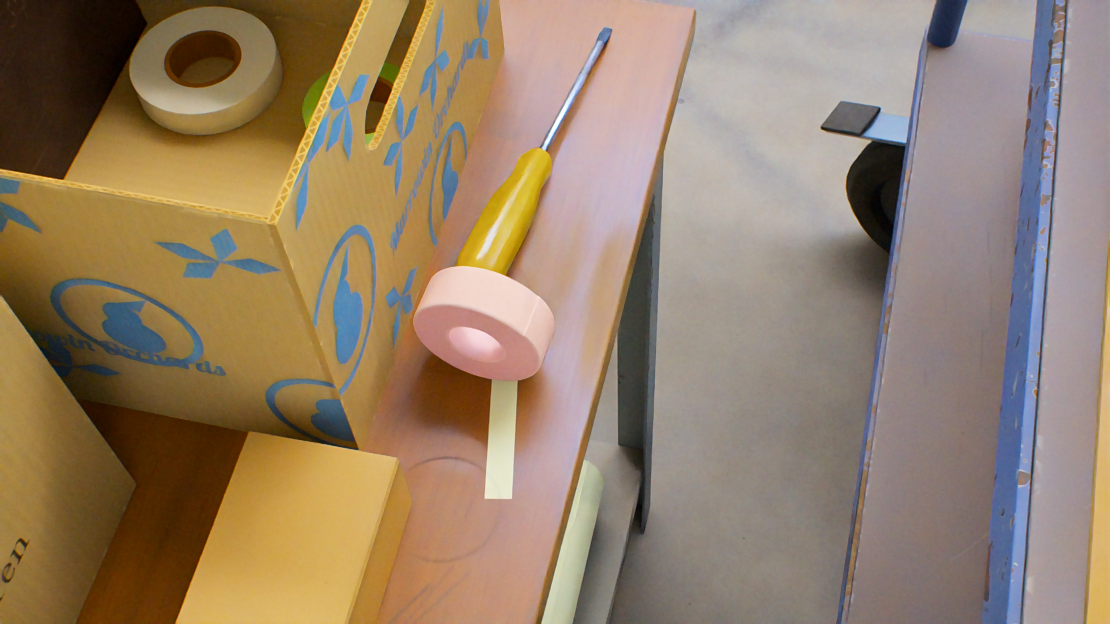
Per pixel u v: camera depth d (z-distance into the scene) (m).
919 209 1.319
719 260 1.646
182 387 0.680
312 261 0.577
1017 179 1.335
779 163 1.720
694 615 1.417
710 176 1.712
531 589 0.662
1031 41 1.430
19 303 0.640
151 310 0.616
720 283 1.629
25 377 0.573
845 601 1.119
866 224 1.610
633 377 1.244
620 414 1.311
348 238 0.618
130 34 0.839
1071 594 0.456
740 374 1.564
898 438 1.192
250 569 0.617
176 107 0.795
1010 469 0.497
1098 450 0.479
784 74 1.796
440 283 0.680
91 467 0.645
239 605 0.608
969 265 1.284
